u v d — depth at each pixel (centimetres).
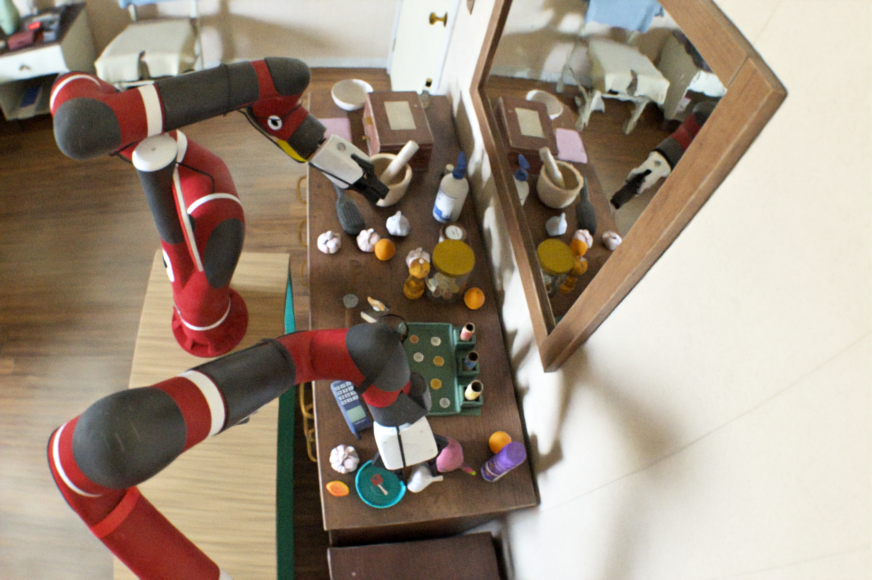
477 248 141.9
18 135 232.3
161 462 51.7
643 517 72.8
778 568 44.6
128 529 57.7
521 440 117.1
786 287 47.2
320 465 106.2
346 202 139.6
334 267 131.0
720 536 55.3
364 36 282.2
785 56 43.1
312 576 163.0
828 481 39.8
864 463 35.5
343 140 107.4
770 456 48.6
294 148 106.4
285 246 227.8
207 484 109.4
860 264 37.2
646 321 74.0
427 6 201.9
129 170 233.5
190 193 103.6
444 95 172.6
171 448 52.8
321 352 83.8
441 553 130.2
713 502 57.5
